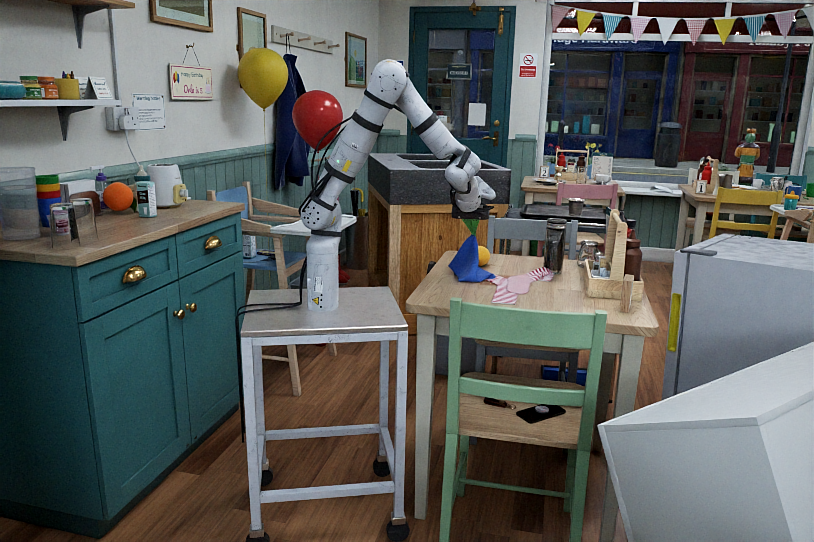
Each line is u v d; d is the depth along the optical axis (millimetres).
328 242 1786
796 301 1826
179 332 2128
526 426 1720
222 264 2373
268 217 3087
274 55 3054
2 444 1863
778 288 1855
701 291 2017
